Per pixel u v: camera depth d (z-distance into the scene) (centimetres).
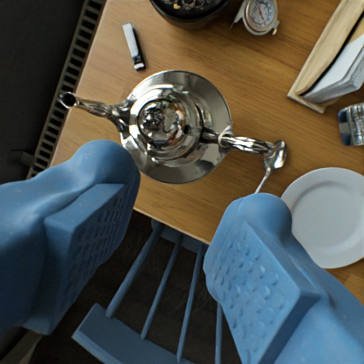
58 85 57.6
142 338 47.0
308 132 42.4
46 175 5.8
